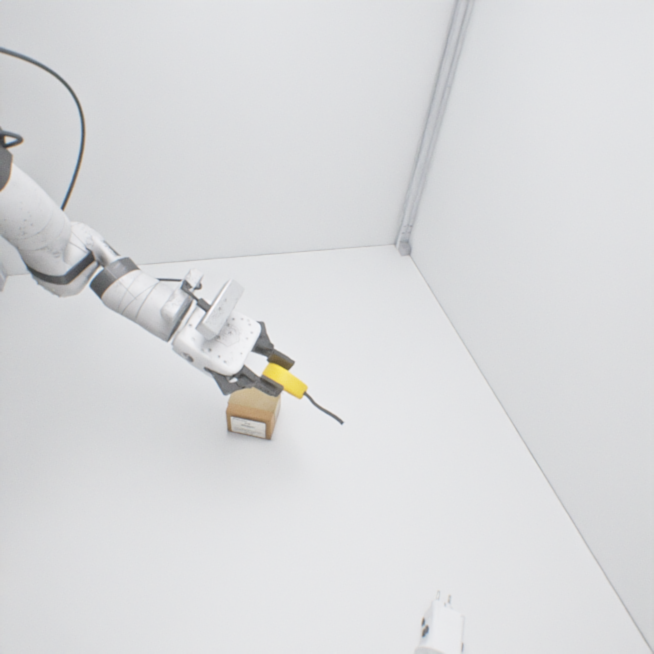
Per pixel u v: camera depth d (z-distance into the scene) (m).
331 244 1.303
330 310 1.141
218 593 0.692
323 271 1.243
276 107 0.994
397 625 0.686
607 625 0.712
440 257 1.164
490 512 0.820
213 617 0.671
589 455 0.767
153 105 0.930
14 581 0.678
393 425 0.927
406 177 1.206
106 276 0.623
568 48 0.710
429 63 1.009
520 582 0.744
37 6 0.775
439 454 0.891
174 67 0.891
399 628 0.683
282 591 0.702
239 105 0.971
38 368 0.940
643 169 0.616
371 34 0.937
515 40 0.818
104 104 0.906
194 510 0.774
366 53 0.961
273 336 1.063
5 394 0.892
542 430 0.872
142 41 0.848
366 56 0.965
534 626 0.702
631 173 0.634
